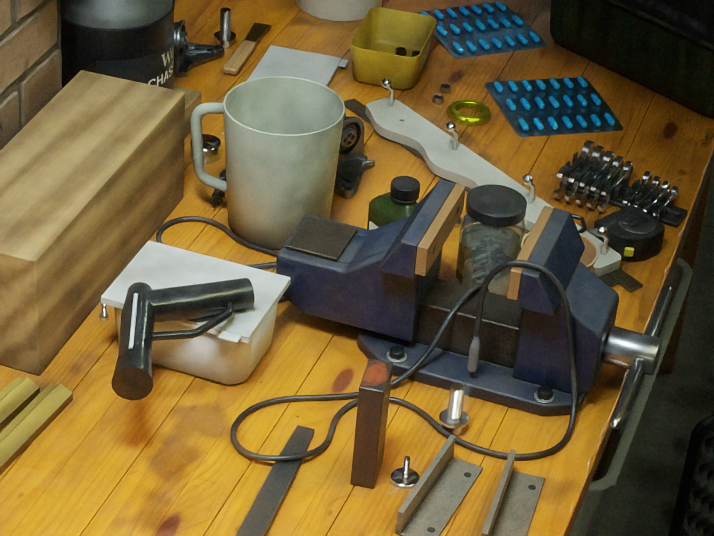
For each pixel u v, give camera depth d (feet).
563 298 6.235
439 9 9.059
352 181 7.677
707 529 9.376
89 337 6.824
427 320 6.654
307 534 5.979
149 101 7.244
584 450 6.327
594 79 8.512
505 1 9.159
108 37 7.420
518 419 6.463
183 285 6.629
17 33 7.079
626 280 7.146
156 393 6.562
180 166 7.471
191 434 6.382
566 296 6.238
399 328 6.648
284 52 8.593
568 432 6.359
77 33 7.455
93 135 7.026
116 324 6.678
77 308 6.810
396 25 8.652
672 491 10.558
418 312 6.651
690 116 8.253
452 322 6.611
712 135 8.112
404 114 8.072
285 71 8.441
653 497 10.515
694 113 8.277
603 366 6.716
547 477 6.212
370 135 8.038
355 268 6.590
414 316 6.598
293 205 7.155
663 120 8.214
